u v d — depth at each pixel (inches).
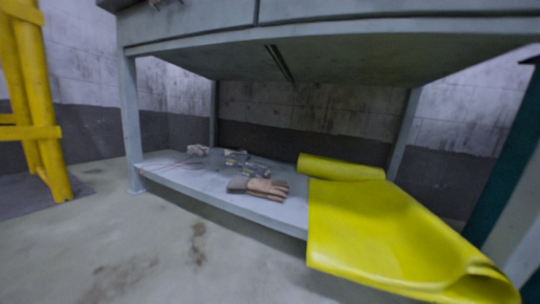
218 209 25.02
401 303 13.05
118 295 10.97
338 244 13.02
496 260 9.70
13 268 10.80
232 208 18.09
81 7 28.53
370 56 16.06
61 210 18.42
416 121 28.99
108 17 33.32
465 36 8.61
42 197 19.74
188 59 24.13
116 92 38.54
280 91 38.05
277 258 17.16
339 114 34.08
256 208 17.28
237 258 16.50
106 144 38.43
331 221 16.34
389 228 15.35
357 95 32.06
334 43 14.63
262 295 13.00
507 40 8.05
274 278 14.74
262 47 17.47
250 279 14.34
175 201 25.43
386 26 9.79
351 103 32.78
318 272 15.90
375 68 18.90
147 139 49.18
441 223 12.18
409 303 13.05
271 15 12.06
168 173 23.32
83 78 31.66
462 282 9.81
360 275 10.65
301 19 11.49
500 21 7.59
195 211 23.63
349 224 16.11
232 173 27.01
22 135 15.37
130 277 12.54
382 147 32.09
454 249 9.40
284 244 19.39
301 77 27.19
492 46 10.50
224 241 18.62
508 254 9.11
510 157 16.00
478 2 7.57
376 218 17.30
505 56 22.20
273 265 16.20
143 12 17.36
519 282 8.94
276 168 33.13
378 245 13.19
